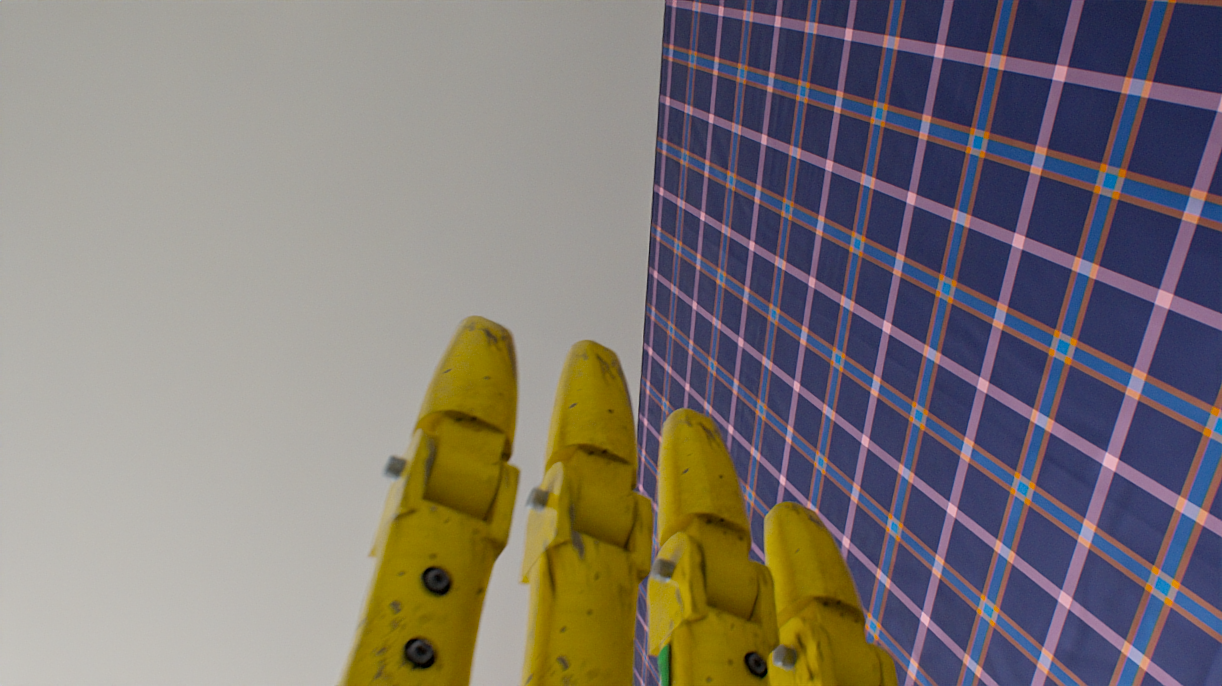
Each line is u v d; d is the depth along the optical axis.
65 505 0.745
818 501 0.650
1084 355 0.424
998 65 0.450
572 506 0.117
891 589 0.583
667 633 0.118
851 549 0.619
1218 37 0.349
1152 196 0.382
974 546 0.508
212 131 0.674
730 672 0.110
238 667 0.877
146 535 0.784
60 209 0.655
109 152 0.653
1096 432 0.423
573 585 0.107
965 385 0.498
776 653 0.125
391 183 0.744
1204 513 0.378
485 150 0.764
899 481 0.562
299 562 0.856
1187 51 0.361
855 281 0.578
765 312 0.685
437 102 0.732
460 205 0.775
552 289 0.845
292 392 0.784
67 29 0.613
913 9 0.500
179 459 0.768
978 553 0.505
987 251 0.471
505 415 0.123
